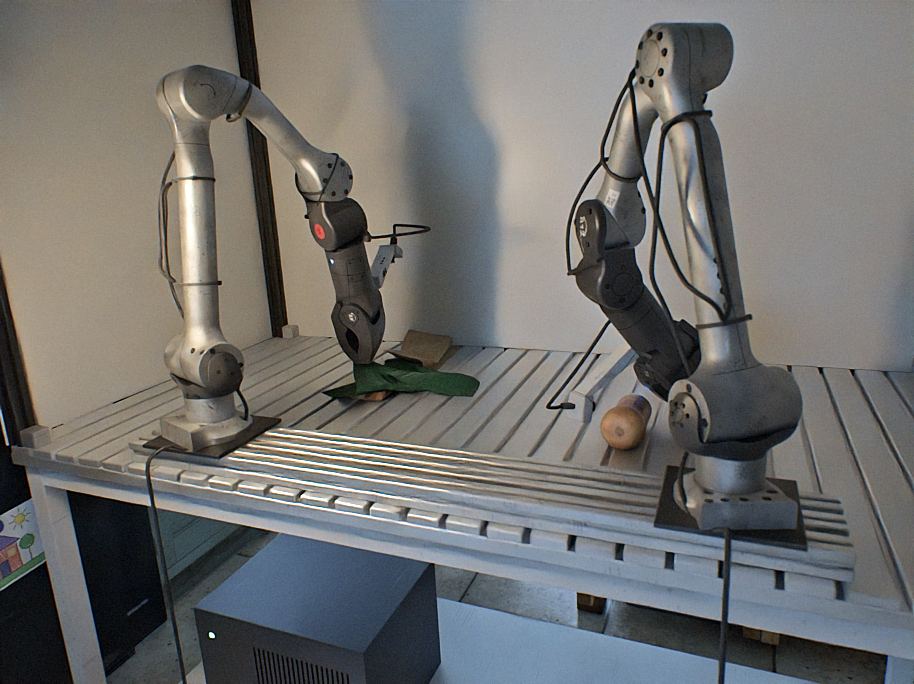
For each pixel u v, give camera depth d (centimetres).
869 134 106.8
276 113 92.7
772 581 61.6
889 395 103.3
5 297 98.2
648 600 68.1
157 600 171.8
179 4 129.6
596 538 68.9
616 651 138.2
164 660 175.6
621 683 129.9
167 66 127.6
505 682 131.7
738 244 118.2
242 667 119.4
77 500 149.1
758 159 113.7
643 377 94.2
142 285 124.5
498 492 74.2
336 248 104.1
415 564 129.8
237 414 94.1
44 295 106.9
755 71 110.7
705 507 62.6
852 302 113.5
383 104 137.8
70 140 109.8
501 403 109.3
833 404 104.1
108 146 116.4
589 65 120.5
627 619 181.2
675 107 64.6
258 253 154.5
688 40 63.0
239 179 147.5
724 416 61.6
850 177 109.2
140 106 122.3
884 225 109.0
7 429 101.8
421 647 128.0
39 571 141.7
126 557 162.2
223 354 87.5
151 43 123.9
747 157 114.3
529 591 195.2
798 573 61.9
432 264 142.5
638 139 68.1
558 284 132.8
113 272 118.6
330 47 139.3
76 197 111.3
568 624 180.6
